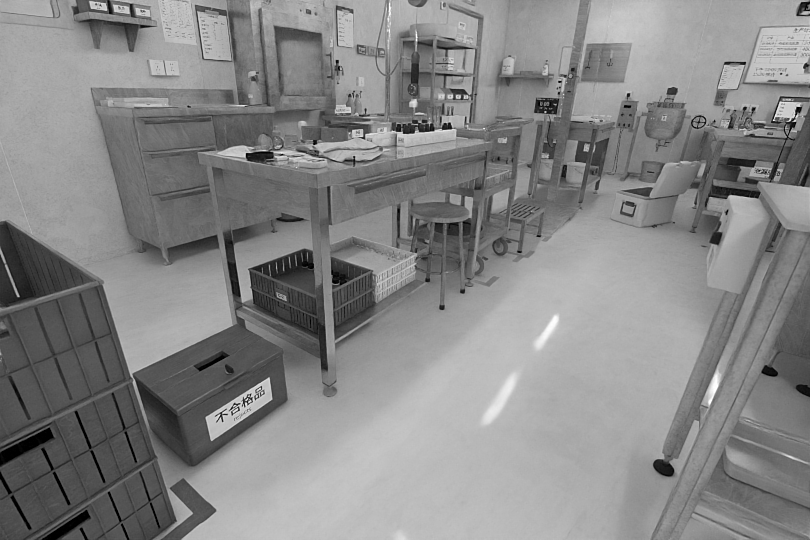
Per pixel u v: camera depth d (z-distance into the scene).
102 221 2.457
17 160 2.062
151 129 2.145
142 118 2.096
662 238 3.221
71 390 0.737
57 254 0.836
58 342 0.702
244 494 1.081
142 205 2.334
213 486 1.099
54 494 0.755
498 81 6.571
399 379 1.541
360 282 1.563
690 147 5.445
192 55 2.642
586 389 1.518
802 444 0.895
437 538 0.990
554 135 4.012
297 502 1.066
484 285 2.320
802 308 1.491
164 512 0.970
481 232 2.532
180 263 2.477
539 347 1.765
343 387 1.489
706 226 3.579
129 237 2.608
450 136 1.980
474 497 1.095
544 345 1.780
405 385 1.510
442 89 4.522
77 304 0.712
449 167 1.655
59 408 0.728
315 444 1.245
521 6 6.078
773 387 1.553
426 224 2.717
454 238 2.460
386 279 1.705
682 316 2.056
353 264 1.657
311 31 3.029
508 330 1.886
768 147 2.980
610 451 1.251
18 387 0.668
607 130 3.978
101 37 2.220
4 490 0.686
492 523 1.029
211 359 1.287
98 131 2.323
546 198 4.361
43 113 2.100
